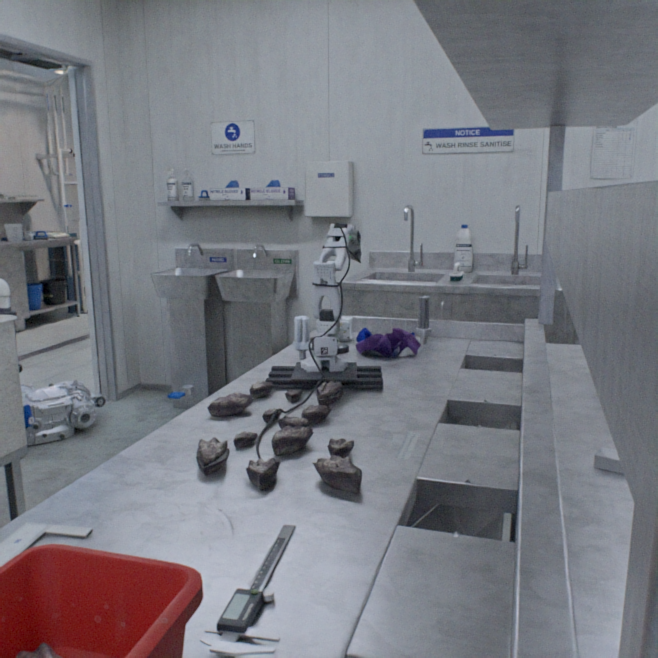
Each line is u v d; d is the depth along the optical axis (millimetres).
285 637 622
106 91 3937
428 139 3558
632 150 3263
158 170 4107
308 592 693
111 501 904
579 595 682
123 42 4006
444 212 3615
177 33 3886
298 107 3750
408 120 3576
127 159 4159
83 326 6664
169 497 915
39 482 3012
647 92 1116
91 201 3941
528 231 3499
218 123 3915
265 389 1366
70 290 7442
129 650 583
